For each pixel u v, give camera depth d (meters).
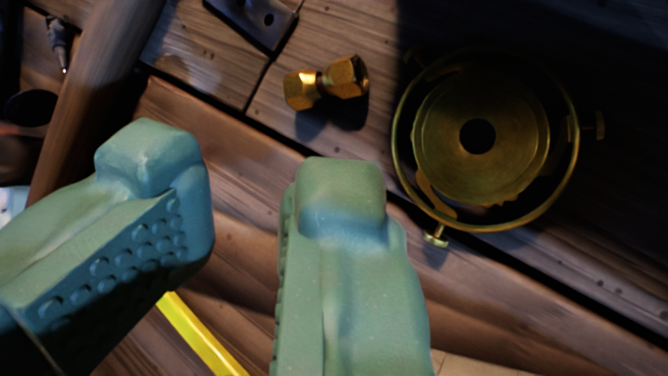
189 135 0.066
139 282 0.061
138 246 0.058
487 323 0.125
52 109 0.215
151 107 0.199
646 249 0.102
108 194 0.059
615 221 0.106
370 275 0.055
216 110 0.179
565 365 0.113
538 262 0.117
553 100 0.113
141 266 0.060
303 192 0.058
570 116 0.104
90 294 0.050
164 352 0.204
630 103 0.103
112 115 0.217
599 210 0.108
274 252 0.164
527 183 0.103
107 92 0.191
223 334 0.181
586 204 0.110
